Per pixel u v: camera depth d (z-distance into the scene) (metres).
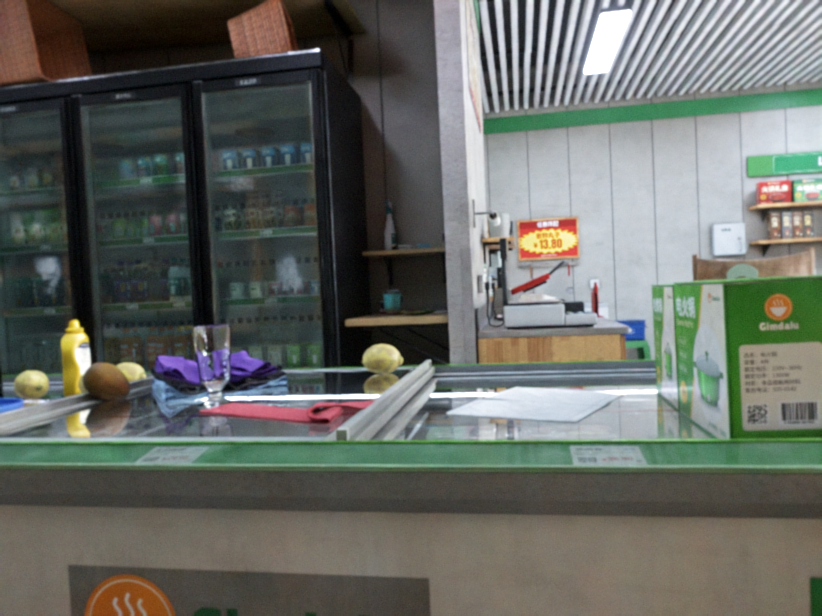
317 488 0.767
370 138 3.445
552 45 4.834
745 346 0.822
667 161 6.354
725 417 0.841
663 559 0.728
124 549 0.851
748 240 6.251
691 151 6.310
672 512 0.715
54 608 0.874
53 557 0.871
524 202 6.618
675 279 6.386
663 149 6.356
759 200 6.048
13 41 2.906
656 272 6.416
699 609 0.723
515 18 4.330
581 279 6.548
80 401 1.307
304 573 0.807
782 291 0.812
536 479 0.720
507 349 2.663
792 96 6.120
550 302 2.659
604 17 4.287
